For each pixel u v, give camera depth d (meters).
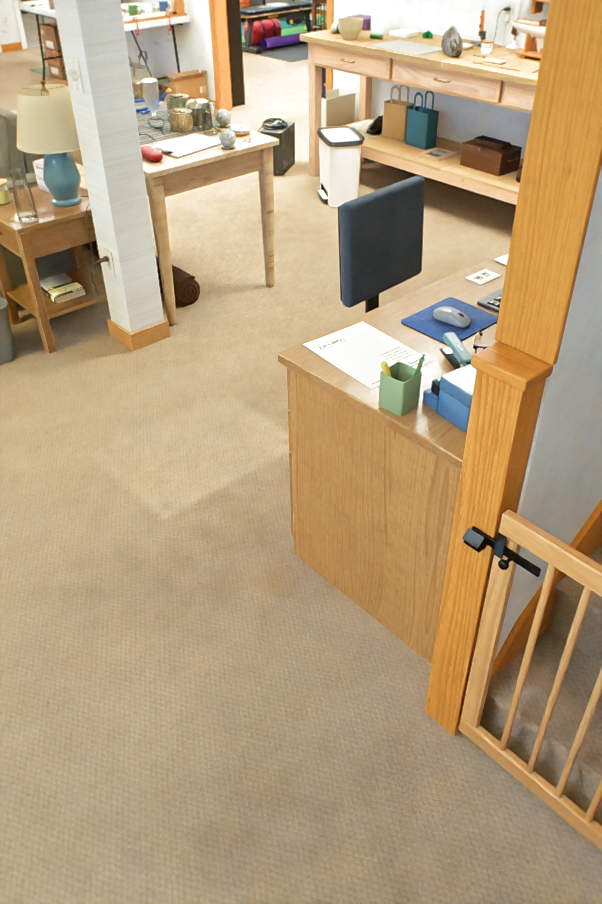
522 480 1.485
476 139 4.569
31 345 3.569
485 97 4.136
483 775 1.868
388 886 1.668
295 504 2.327
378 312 2.215
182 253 4.394
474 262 4.252
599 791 1.601
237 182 5.362
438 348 2.048
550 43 1.082
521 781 1.800
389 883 1.673
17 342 3.593
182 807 1.812
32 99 3.012
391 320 2.175
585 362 1.417
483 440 1.425
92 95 2.865
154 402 3.179
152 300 3.476
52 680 2.099
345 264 2.521
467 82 4.180
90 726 1.986
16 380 3.327
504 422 1.367
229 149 3.454
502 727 1.900
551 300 1.259
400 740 1.944
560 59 1.081
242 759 1.908
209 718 2.001
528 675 1.880
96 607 2.304
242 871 1.696
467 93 4.210
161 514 2.631
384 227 2.565
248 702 2.037
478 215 4.814
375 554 2.104
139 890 1.667
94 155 3.041
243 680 2.092
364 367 1.972
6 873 1.698
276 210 4.922
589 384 1.478
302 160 5.742
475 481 1.489
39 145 3.080
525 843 1.738
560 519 1.723
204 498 2.695
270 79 7.905
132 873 1.695
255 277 4.128
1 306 3.394
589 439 1.615
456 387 1.795
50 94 3.203
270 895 1.656
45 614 2.285
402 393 1.756
